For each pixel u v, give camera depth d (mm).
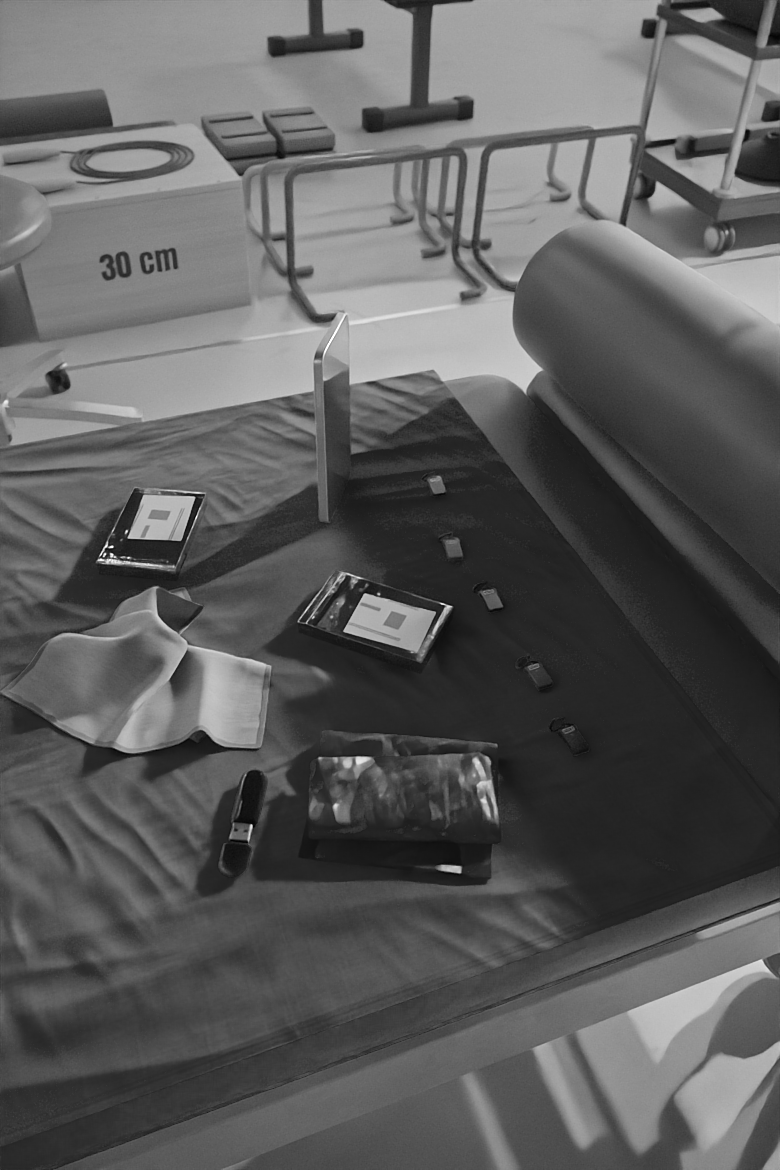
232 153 2935
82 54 3925
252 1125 845
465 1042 895
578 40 4192
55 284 2169
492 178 3020
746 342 794
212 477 900
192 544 830
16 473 900
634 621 773
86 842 618
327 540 837
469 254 2619
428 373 1040
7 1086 511
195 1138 820
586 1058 1095
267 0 4621
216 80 3702
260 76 3747
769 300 2450
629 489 935
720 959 994
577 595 791
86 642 708
